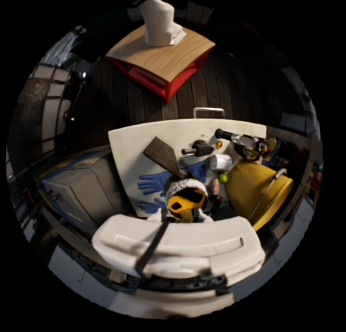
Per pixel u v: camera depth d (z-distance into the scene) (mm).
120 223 92
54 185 160
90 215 229
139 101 688
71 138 791
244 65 395
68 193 161
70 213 225
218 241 59
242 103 632
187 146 303
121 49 186
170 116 742
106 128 774
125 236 73
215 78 566
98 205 290
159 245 67
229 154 310
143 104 703
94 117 720
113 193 430
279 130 199
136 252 55
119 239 68
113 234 71
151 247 56
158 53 216
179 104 699
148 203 399
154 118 749
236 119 712
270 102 521
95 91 607
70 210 209
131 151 312
